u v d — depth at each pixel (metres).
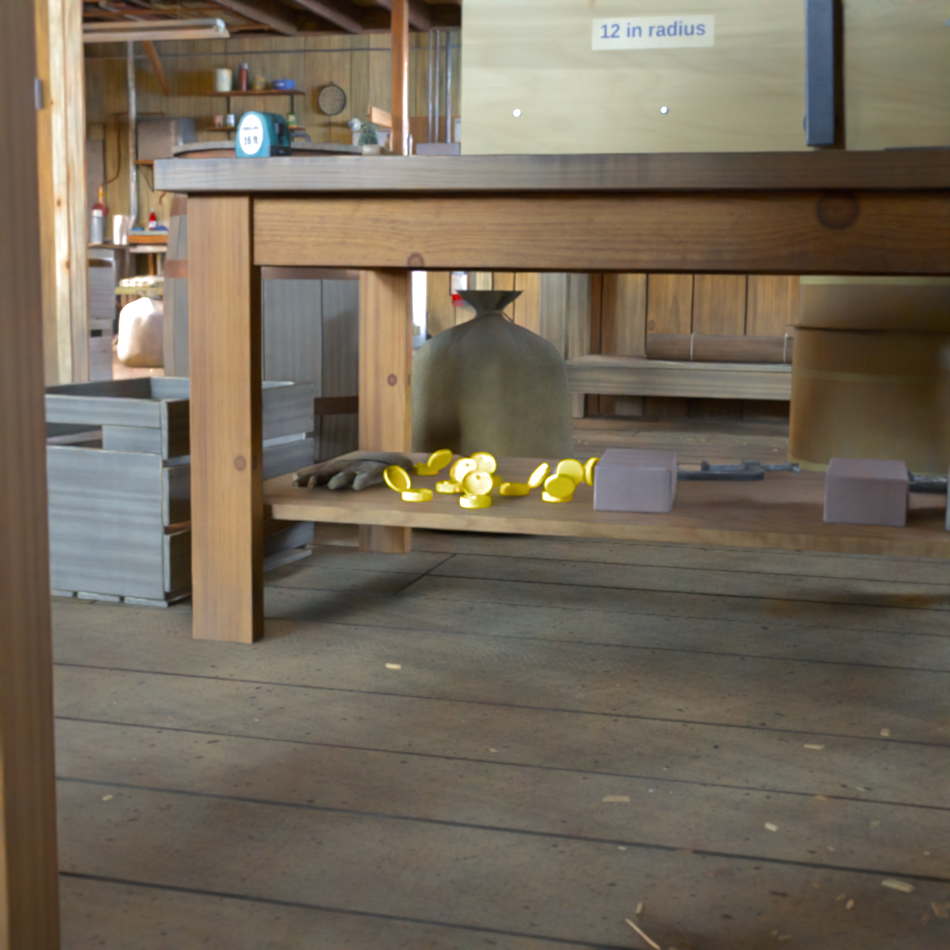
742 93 1.819
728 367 4.492
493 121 1.908
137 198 12.811
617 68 1.856
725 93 1.824
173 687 1.630
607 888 1.102
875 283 2.829
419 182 1.661
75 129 5.635
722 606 2.088
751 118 1.820
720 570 2.353
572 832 1.212
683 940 1.015
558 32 1.870
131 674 1.681
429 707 1.566
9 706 0.580
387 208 1.716
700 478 2.112
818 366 2.934
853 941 1.017
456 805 1.271
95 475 2.039
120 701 1.573
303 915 1.046
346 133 12.220
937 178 1.512
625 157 1.595
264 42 12.307
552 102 1.884
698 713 1.556
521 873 1.127
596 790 1.314
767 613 2.047
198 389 1.802
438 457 2.113
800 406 3.012
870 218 1.572
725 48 1.817
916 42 1.757
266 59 12.322
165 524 2.006
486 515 1.770
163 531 2.011
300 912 1.051
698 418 5.058
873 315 2.840
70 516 2.064
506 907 1.065
